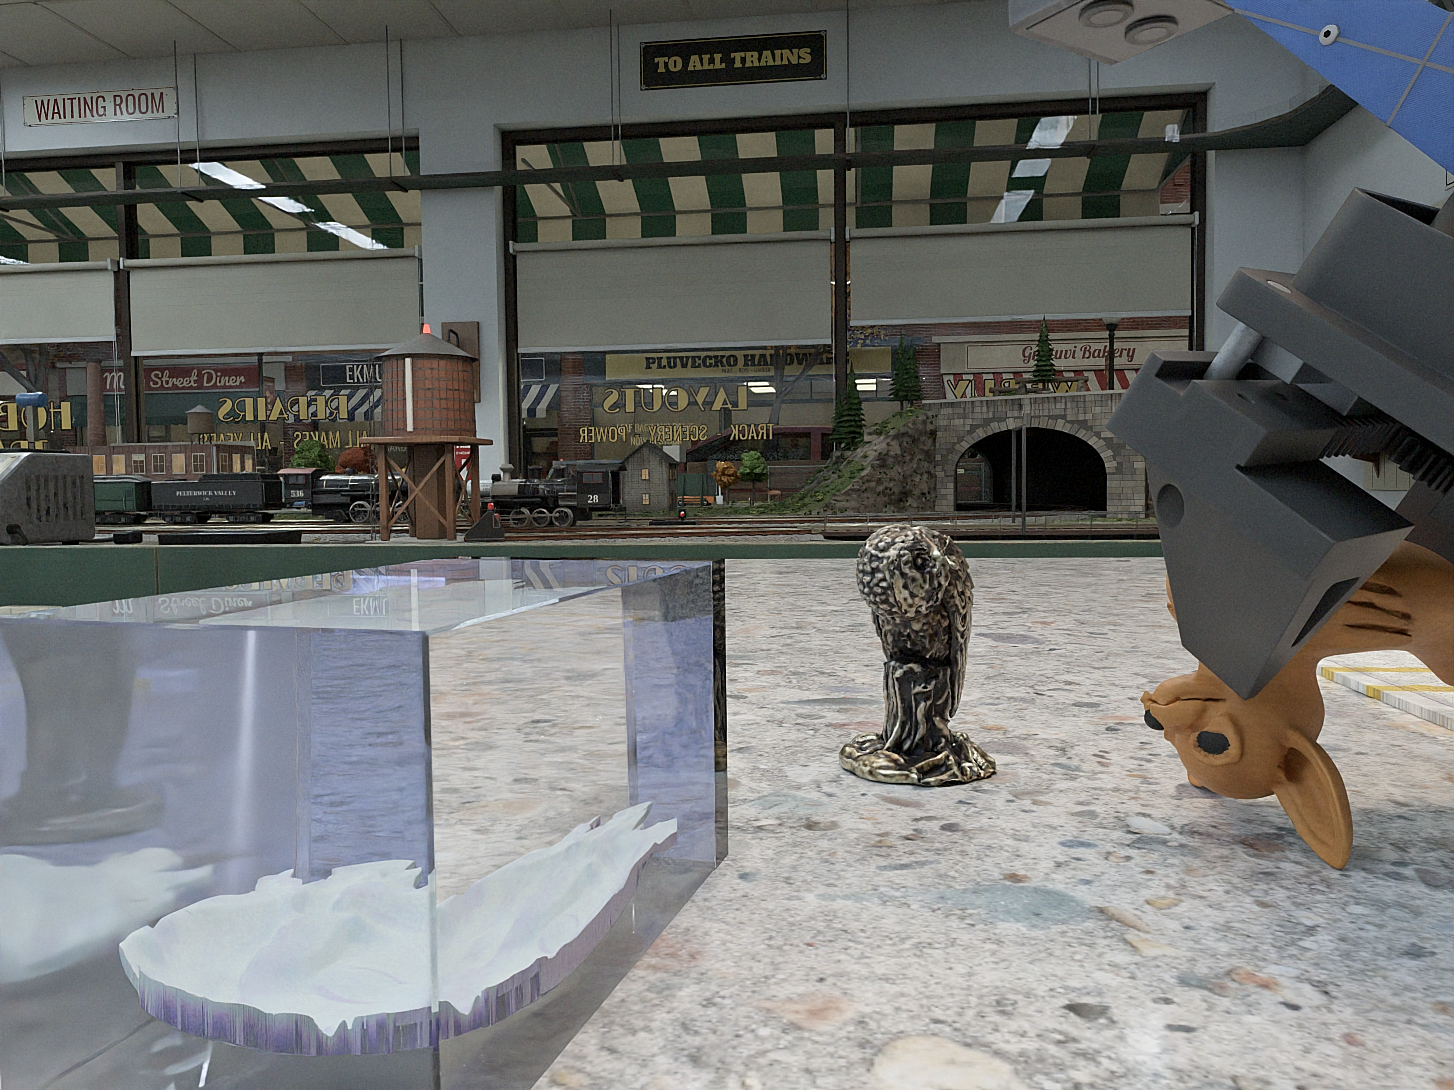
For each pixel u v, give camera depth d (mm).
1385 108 208
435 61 5600
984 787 264
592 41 5490
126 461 2358
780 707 362
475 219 5617
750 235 5508
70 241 7562
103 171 6939
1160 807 246
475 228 5619
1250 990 158
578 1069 139
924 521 1862
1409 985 159
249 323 5922
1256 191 5121
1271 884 199
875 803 252
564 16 5344
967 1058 140
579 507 1570
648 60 5454
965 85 5266
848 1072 137
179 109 5795
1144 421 194
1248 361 209
